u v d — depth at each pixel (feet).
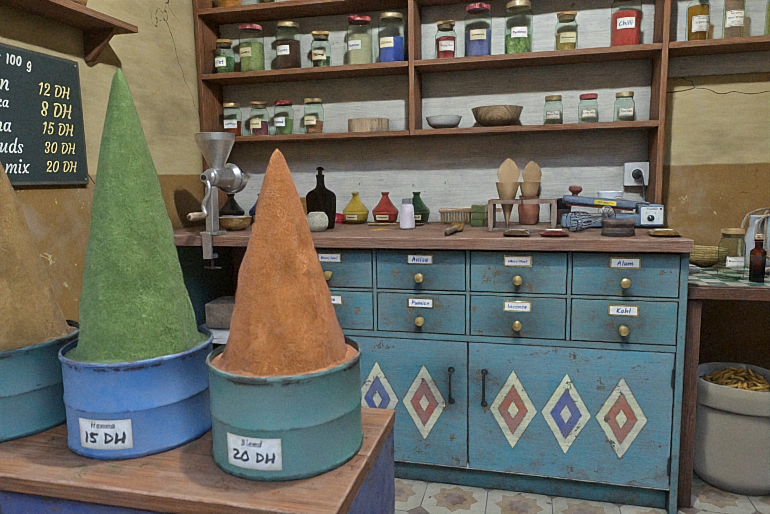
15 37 4.938
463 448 6.035
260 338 2.184
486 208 6.784
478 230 6.351
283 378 2.097
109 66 6.028
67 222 5.511
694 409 5.611
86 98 5.724
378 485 2.506
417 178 7.586
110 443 2.338
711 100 6.663
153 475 2.218
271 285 2.206
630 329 5.460
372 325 6.091
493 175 7.342
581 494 5.929
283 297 2.200
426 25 7.293
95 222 2.408
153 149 6.744
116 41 6.125
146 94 6.609
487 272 5.716
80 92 5.583
